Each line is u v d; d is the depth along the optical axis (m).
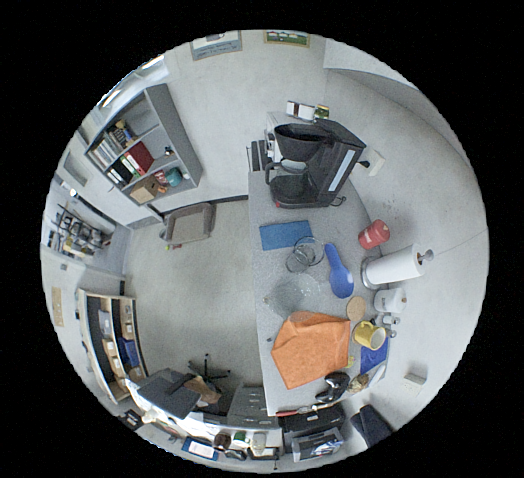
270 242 0.467
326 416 0.343
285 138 0.247
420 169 0.155
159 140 0.589
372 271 0.375
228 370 0.977
